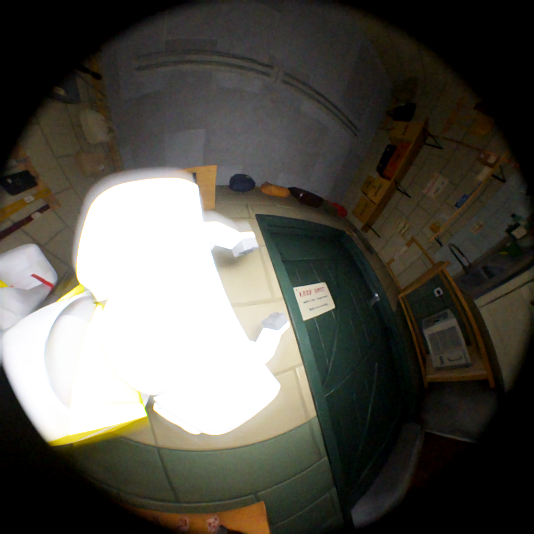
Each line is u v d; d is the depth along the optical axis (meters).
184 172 0.309
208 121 0.299
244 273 0.358
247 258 0.398
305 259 0.585
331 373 0.236
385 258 0.856
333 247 0.746
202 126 0.323
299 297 0.453
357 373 0.216
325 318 0.411
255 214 0.592
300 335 0.258
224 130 0.433
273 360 0.214
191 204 0.052
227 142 0.559
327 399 0.157
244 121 0.390
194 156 0.567
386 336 0.340
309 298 0.459
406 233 0.496
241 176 0.729
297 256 0.573
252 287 0.335
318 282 0.526
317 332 0.366
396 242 0.661
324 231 0.779
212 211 0.556
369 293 0.580
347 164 0.813
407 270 0.534
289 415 0.100
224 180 0.940
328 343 0.338
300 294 0.462
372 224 0.961
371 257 0.783
